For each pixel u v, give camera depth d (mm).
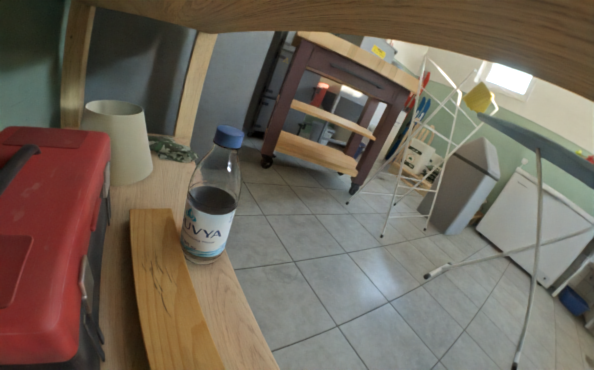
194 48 728
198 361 250
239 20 323
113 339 248
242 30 429
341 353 625
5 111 318
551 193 1651
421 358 685
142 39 771
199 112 1089
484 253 1838
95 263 268
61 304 129
